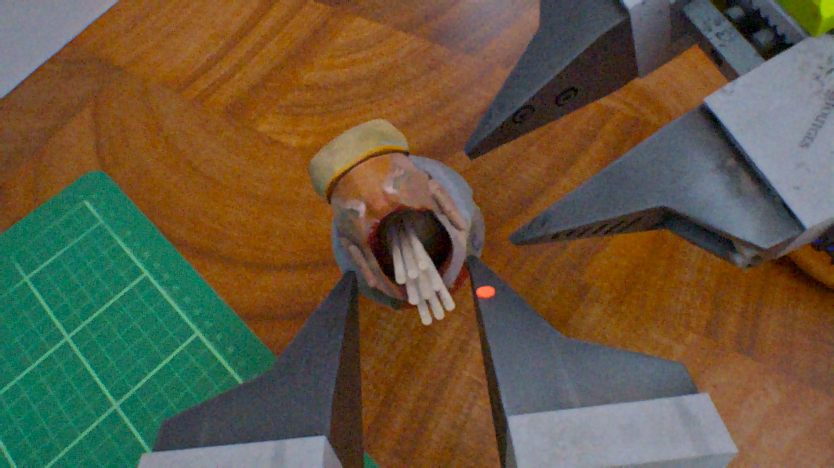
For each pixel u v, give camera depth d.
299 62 0.338
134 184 0.296
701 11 0.132
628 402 0.089
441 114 0.309
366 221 0.128
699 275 0.251
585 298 0.248
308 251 0.269
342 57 0.338
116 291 0.261
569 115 0.304
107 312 0.255
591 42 0.134
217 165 0.299
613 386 0.094
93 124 0.321
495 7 0.354
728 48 0.127
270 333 0.248
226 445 0.096
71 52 0.356
